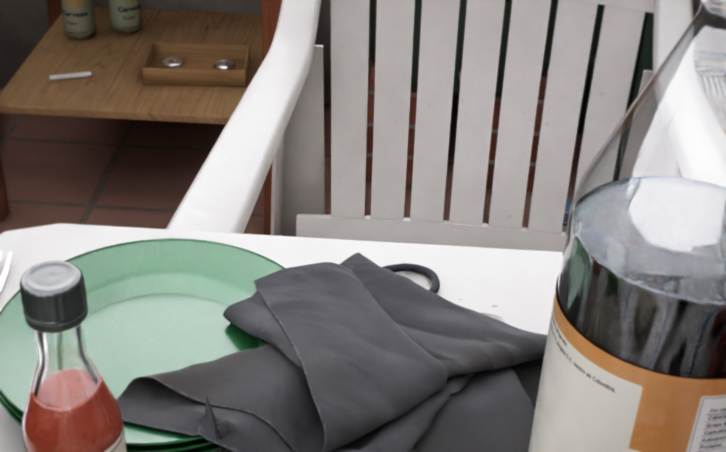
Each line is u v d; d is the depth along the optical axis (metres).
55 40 2.274
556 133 1.257
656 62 1.151
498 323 0.661
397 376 0.591
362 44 1.236
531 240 1.292
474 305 0.706
